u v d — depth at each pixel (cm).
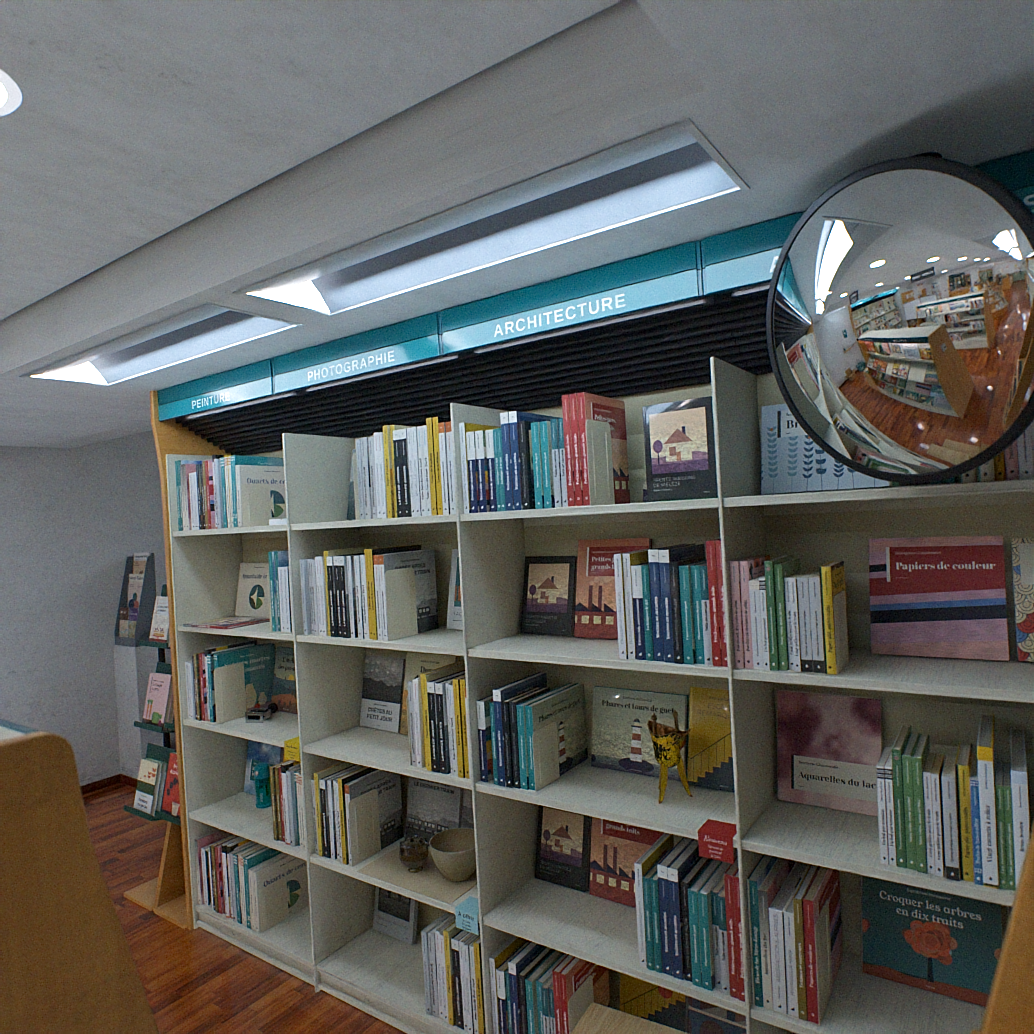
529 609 230.4
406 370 227.1
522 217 161.6
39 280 213.6
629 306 173.6
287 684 304.3
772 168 130.6
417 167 137.0
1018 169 128.3
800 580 158.1
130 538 501.1
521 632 230.6
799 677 156.7
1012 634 161.2
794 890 170.8
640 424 212.7
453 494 214.8
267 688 310.3
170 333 243.8
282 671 307.5
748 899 166.2
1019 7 89.1
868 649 177.7
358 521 235.5
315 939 255.5
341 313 205.1
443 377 226.0
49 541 458.1
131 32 110.3
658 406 183.5
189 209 173.0
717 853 168.2
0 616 433.3
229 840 299.2
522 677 233.0
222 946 286.4
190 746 302.8
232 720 294.8
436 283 183.8
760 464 192.2
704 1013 200.1
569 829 226.4
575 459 189.8
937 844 143.4
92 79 121.1
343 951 262.6
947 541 165.9
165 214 174.9
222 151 147.4
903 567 170.3
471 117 129.1
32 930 73.4
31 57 114.3
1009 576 161.2
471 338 201.7
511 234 165.7
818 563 185.0
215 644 314.9
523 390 222.7
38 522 453.3
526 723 202.8
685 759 203.4
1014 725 161.4
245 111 133.6
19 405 314.0
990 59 100.0
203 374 274.8
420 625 244.6
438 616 260.6
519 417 201.4
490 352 208.0
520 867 226.9
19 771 73.3
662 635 177.1
